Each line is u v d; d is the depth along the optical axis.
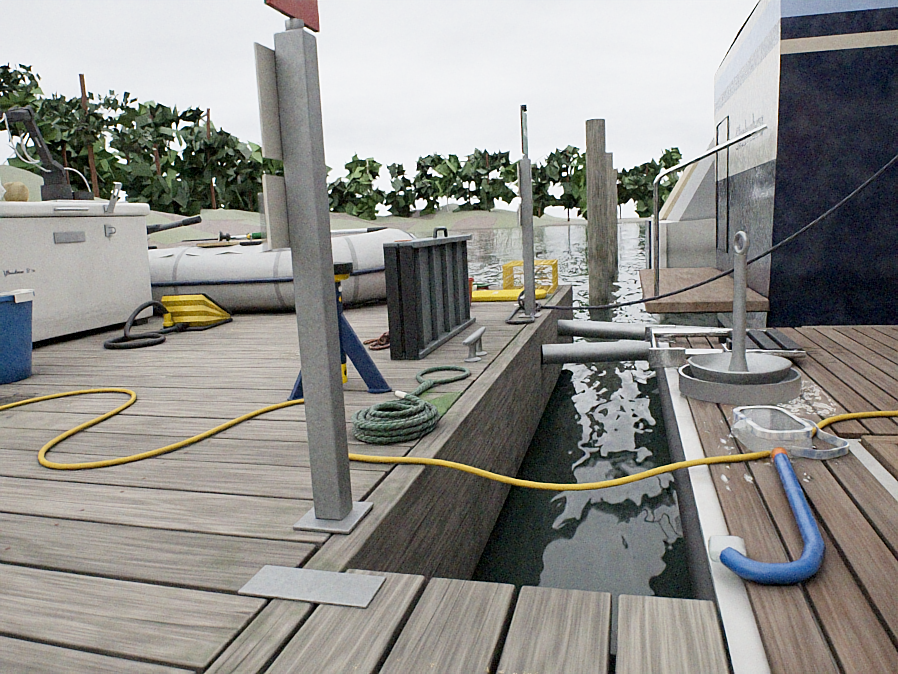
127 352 2.340
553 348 2.502
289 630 0.650
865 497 0.865
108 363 2.142
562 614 0.651
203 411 1.487
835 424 1.167
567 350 2.497
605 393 3.201
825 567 0.702
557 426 2.731
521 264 3.580
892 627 0.591
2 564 0.803
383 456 1.139
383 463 1.105
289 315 3.164
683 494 0.974
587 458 2.348
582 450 2.432
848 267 2.897
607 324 2.992
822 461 1.019
